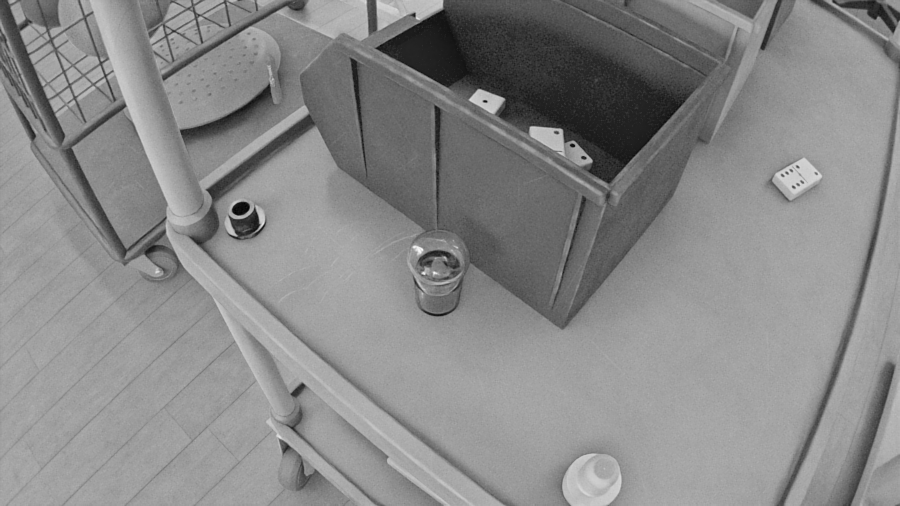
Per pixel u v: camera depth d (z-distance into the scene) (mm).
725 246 407
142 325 925
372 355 356
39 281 969
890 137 499
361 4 1276
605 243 322
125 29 266
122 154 988
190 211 381
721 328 368
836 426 822
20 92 683
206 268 375
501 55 466
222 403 853
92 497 745
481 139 309
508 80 479
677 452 319
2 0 481
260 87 1034
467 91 492
